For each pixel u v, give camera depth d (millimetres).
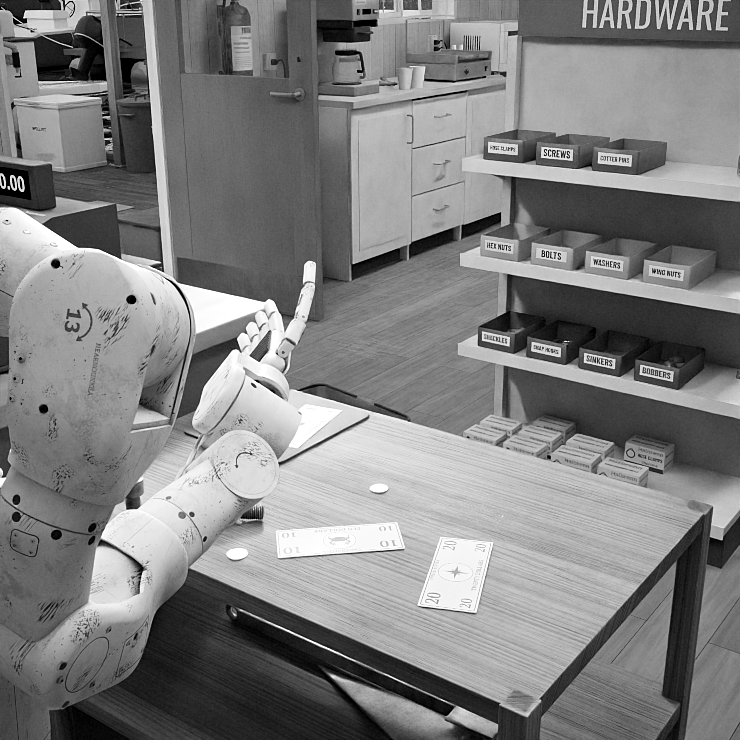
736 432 2896
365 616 1144
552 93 2928
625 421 3092
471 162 2844
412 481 1449
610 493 1411
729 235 2747
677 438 3008
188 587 1750
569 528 1323
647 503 1383
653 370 2717
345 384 3981
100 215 1613
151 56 4800
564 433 3105
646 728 1413
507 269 2875
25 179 1599
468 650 1085
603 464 2857
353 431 1611
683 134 2742
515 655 1076
